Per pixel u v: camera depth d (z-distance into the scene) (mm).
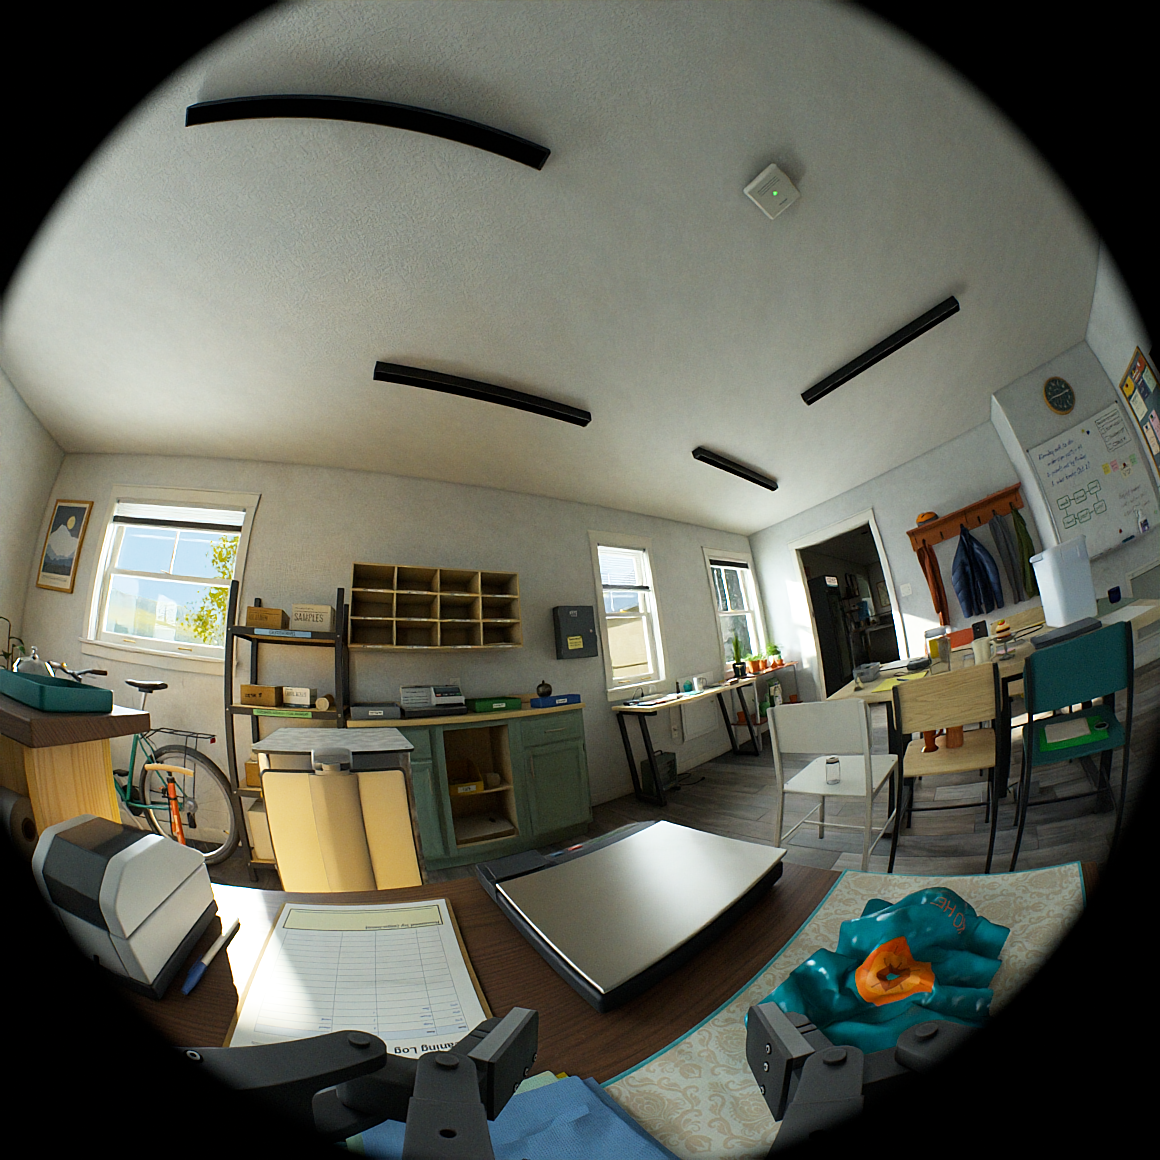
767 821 1504
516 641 2179
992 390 1355
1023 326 723
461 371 1565
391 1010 121
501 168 692
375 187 652
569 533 2940
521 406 1784
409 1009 127
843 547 5570
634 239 985
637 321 1373
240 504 1687
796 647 3652
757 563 4252
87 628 857
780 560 3956
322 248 795
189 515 1493
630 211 873
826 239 846
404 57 260
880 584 7304
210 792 1115
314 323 1090
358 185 624
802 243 896
